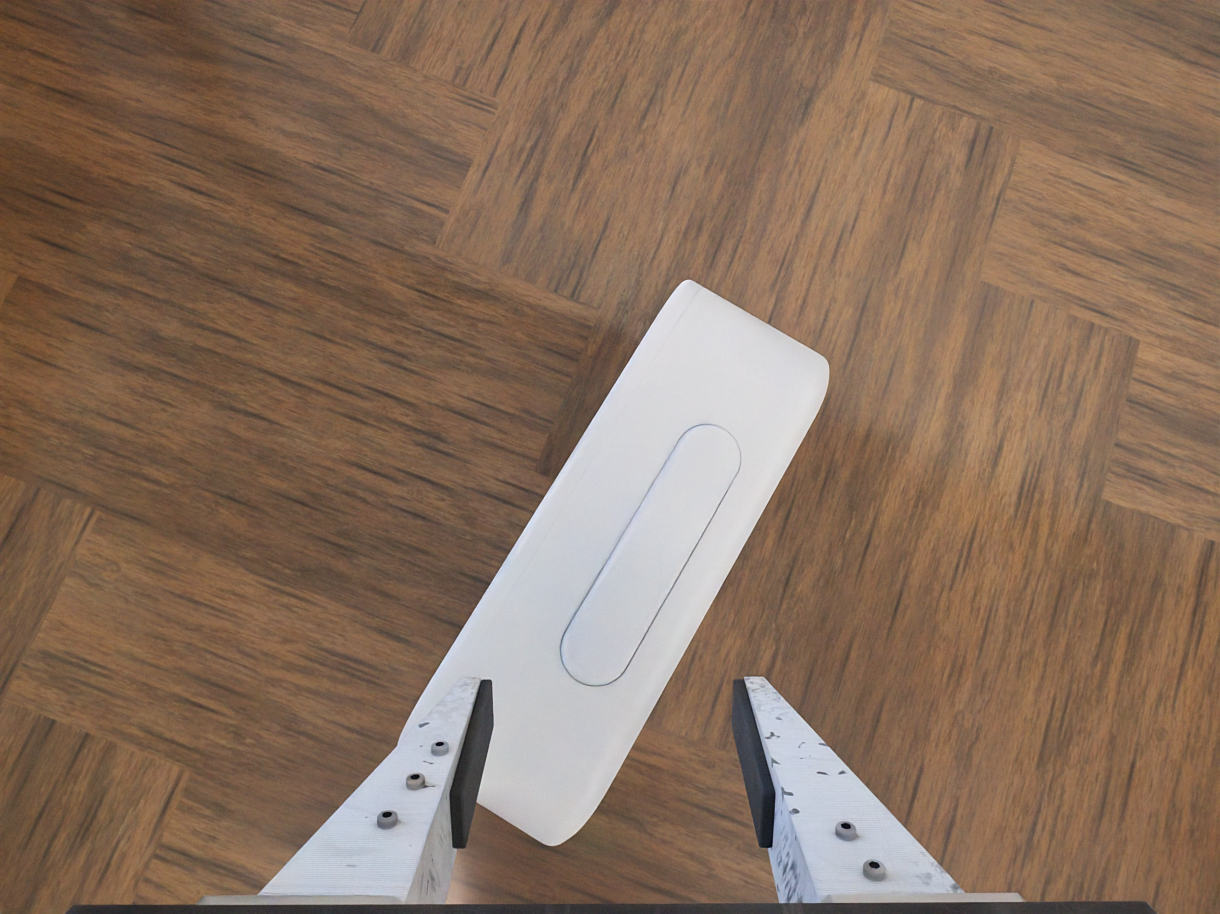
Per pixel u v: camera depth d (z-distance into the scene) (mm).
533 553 194
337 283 283
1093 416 291
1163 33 324
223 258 282
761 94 308
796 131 306
